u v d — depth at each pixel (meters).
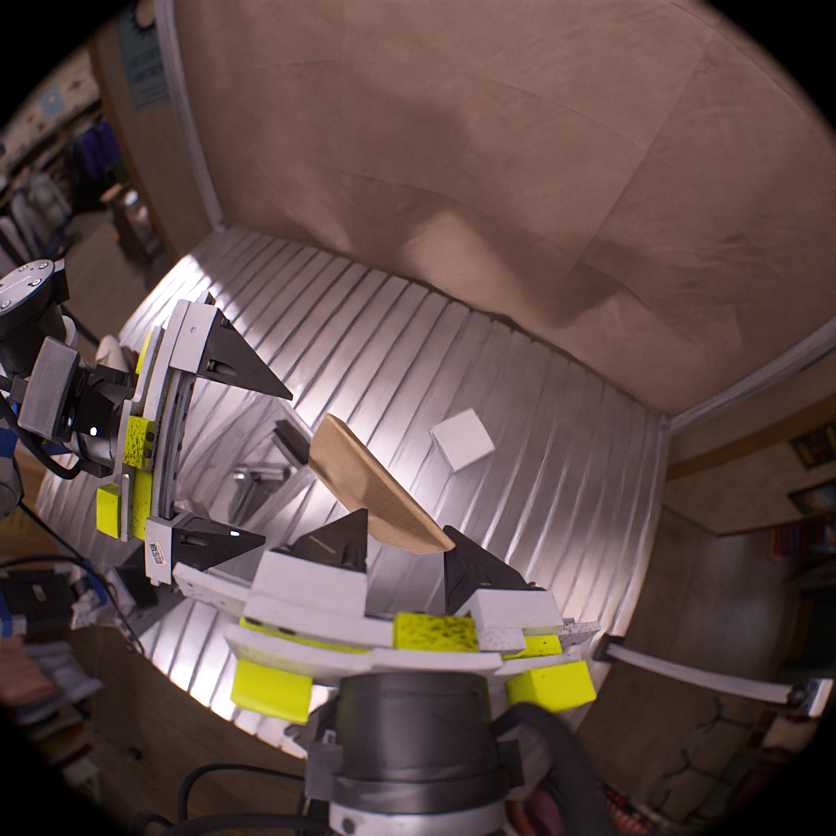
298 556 0.113
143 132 0.440
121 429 0.124
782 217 0.138
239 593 0.094
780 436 0.521
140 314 0.538
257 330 0.556
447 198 0.440
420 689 0.072
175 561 0.144
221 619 0.373
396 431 0.523
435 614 0.428
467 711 0.068
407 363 0.569
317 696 0.351
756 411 0.543
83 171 1.257
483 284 0.572
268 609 0.085
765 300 0.250
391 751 0.053
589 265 0.423
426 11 0.141
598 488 0.532
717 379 0.432
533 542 0.485
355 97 0.292
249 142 0.409
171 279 0.581
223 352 0.163
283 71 0.252
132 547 0.378
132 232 1.273
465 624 0.094
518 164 0.329
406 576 0.456
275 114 0.337
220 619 0.373
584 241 0.390
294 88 0.289
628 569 0.482
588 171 0.293
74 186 1.444
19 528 0.523
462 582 0.140
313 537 0.130
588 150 0.265
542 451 0.543
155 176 0.649
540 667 0.091
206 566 0.158
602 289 0.455
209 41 0.153
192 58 0.183
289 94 0.300
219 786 0.590
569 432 0.564
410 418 0.533
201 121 0.351
